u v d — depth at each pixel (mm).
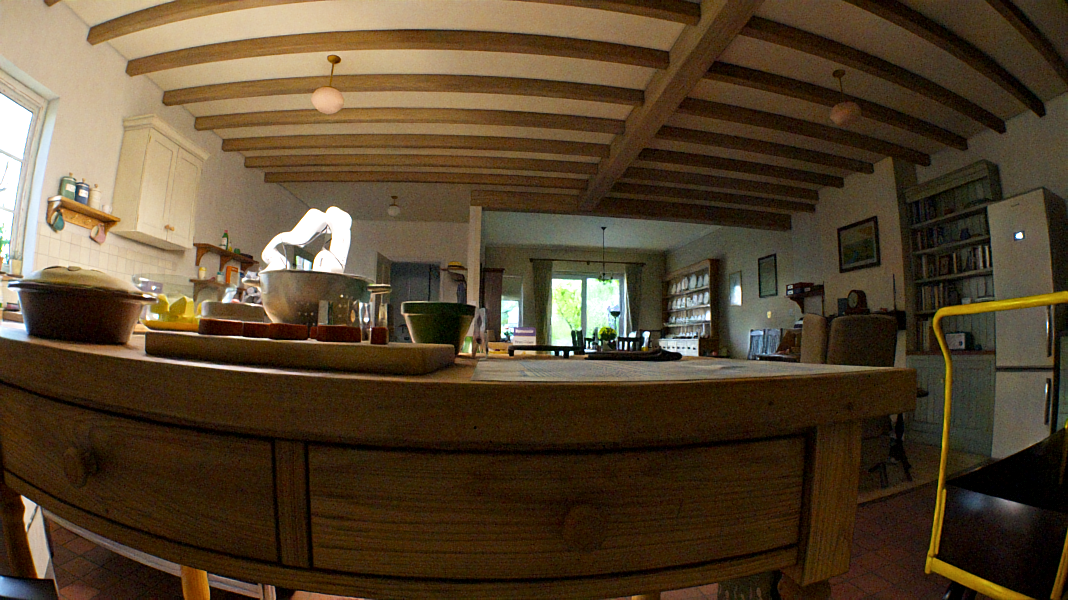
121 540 334
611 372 475
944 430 1064
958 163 3301
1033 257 2080
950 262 3445
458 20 2556
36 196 1679
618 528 397
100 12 1798
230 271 4110
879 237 4103
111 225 2345
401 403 336
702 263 8934
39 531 726
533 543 387
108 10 1816
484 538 383
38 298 369
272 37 2512
